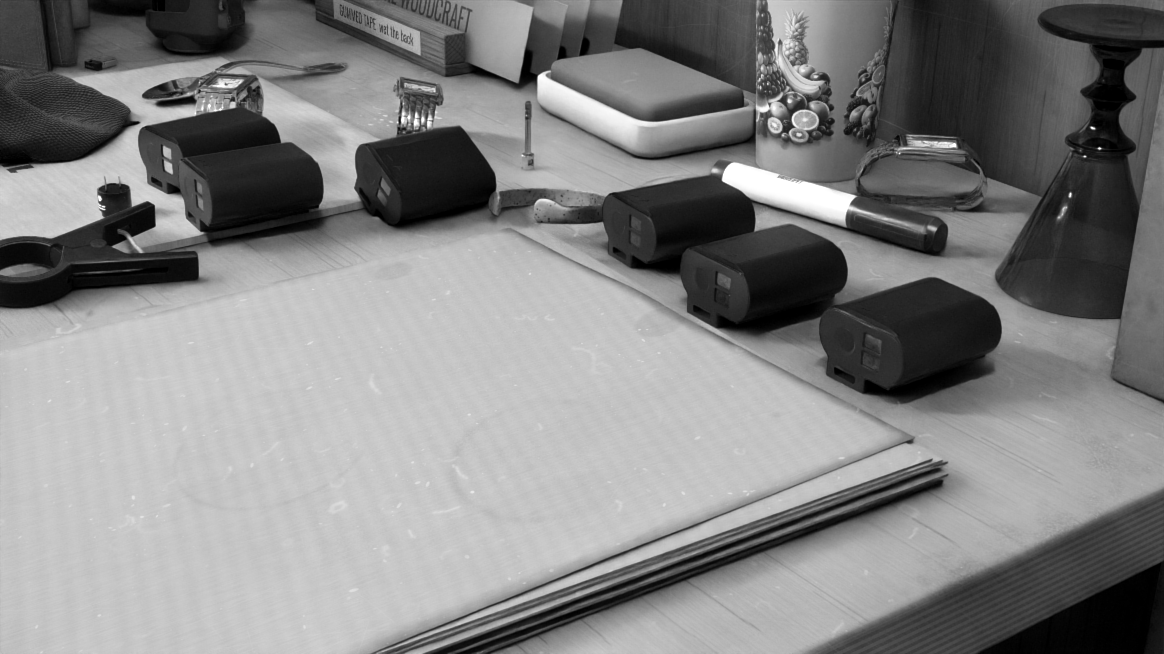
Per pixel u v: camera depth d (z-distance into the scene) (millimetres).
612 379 634
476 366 643
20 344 654
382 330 672
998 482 593
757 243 716
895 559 544
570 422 601
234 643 473
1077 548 570
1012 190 887
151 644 471
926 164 924
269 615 486
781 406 618
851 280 765
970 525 565
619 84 944
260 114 945
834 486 564
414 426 596
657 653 493
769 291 693
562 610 503
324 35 1158
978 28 892
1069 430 632
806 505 555
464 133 842
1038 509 576
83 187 845
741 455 582
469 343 661
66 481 554
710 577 532
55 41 1060
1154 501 591
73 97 952
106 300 725
